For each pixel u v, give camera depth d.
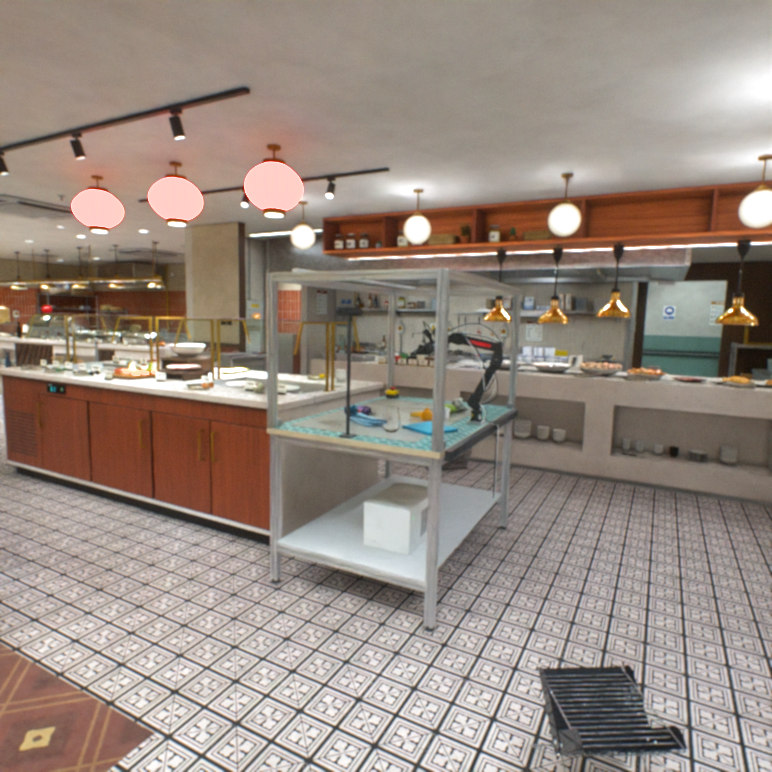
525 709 1.861
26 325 10.072
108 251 9.663
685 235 4.283
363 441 2.359
